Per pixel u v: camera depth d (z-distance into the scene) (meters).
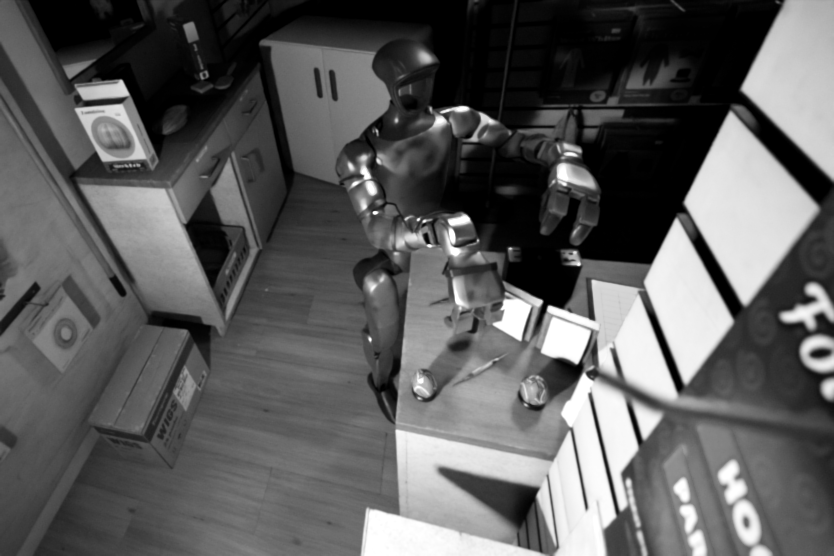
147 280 1.811
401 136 0.982
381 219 0.882
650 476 0.251
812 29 0.239
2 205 1.269
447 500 0.949
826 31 0.230
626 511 0.321
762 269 0.267
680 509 0.217
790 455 0.153
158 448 1.486
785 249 0.251
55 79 1.447
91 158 1.589
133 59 1.811
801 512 0.147
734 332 0.189
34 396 1.400
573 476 0.586
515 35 1.884
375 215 0.903
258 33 2.983
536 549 0.756
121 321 1.780
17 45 1.313
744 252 0.283
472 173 2.374
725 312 0.299
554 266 0.881
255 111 2.051
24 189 1.335
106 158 1.446
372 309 1.237
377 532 0.680
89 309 1.610
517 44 1.905
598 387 0.514
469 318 0.719
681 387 0.353
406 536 0.671
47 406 1.449
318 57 2.181
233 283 2.014
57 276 1.466
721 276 0.314
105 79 1.620
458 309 0.708
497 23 1.873
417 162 1.000
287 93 2.460
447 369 0.840
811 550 0.142
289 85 2.414
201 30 2.313
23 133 1.215
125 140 1.389
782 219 0.254
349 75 2.132
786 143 0.270
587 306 0.894
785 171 0.253
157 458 1.528
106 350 1.704
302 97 2.409
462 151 2.305
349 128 2.336
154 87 1.952
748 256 0.280
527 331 0.841
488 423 0.756
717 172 0.314
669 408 0.106
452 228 0.721
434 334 0.900
